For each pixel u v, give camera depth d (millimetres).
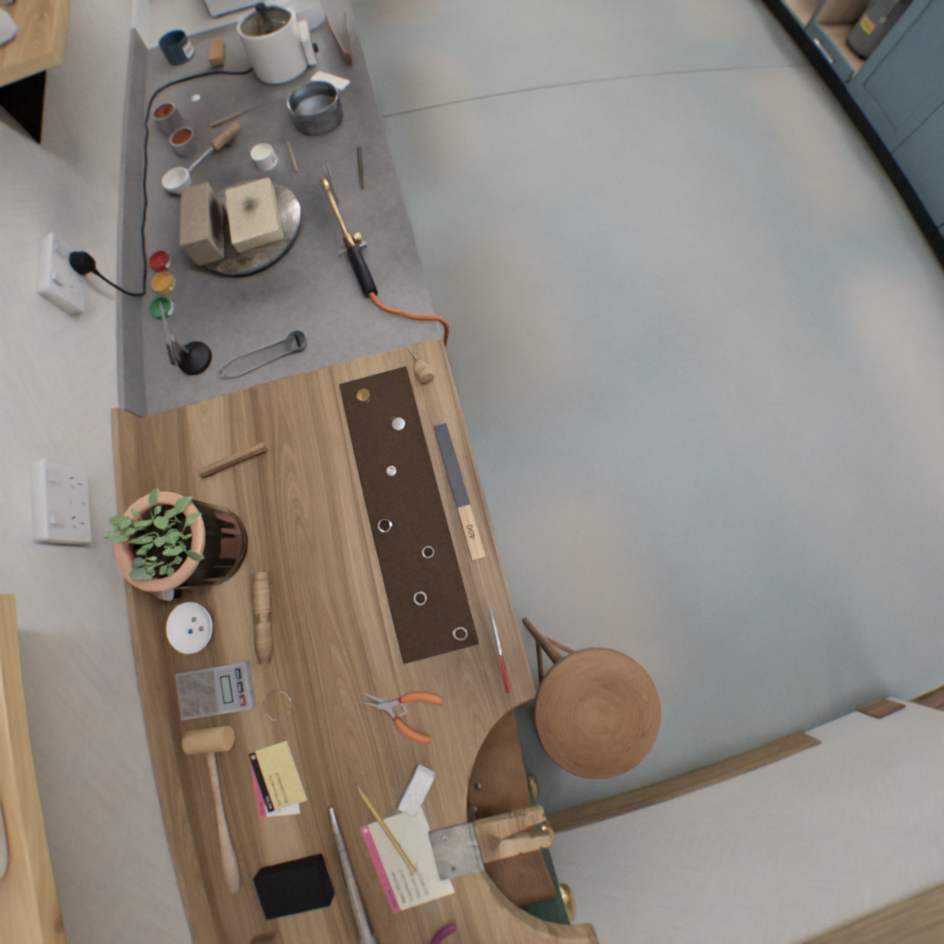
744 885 901
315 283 828
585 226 1873
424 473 725
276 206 826
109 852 475
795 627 1525
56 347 605
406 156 1976
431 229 1886
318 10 955
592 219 1880
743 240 1849
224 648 681
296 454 741
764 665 1503
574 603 1567
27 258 567
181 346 751
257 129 918
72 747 477
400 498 718
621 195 1905
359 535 712
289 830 625
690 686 1498
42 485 515
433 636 675
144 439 754
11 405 509
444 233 1880
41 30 477
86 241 708
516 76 2075
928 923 651
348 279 828
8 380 510
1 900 263
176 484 736
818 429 1670
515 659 669
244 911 600
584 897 1021
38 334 573
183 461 744
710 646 1523
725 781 1332
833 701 1467
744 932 780
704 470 1648
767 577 1564
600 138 1977
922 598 1526
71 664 513
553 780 1451
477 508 716
